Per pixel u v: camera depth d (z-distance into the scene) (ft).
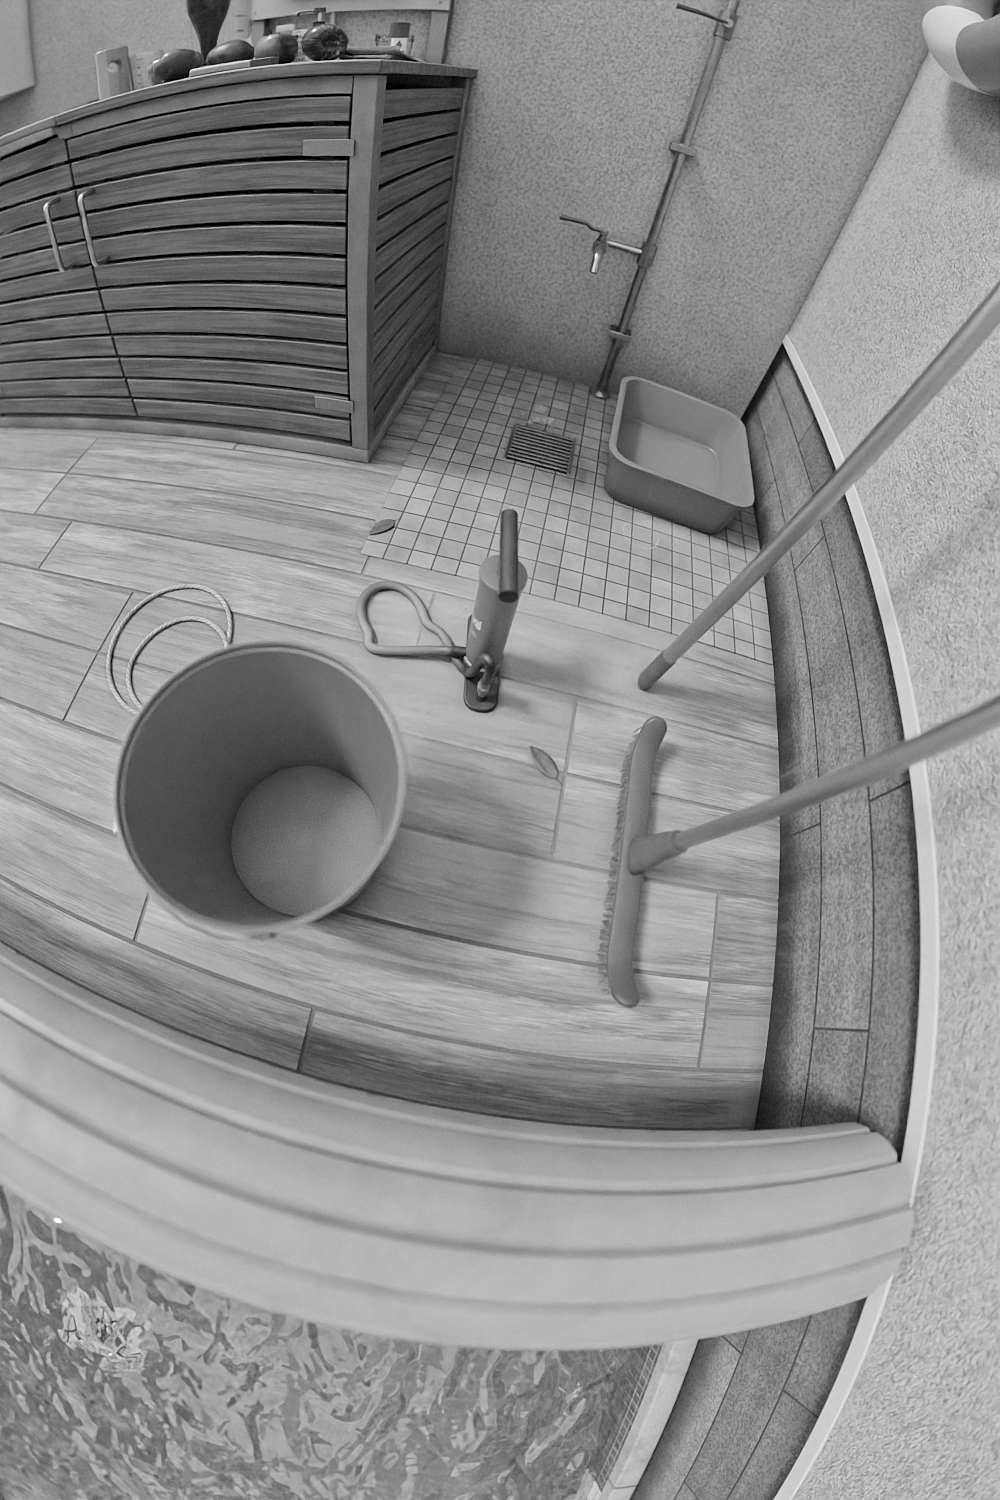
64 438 3.587
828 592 3.009
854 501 2.669
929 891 1.647
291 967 2.303
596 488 4.042
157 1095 1.022
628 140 2.629
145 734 1.744
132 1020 1.268
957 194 1.452
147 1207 0.792
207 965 2.225
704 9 1.490
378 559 3.412
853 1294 0.880
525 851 2.742
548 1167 1.151
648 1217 1.020
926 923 1.609
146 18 1.378
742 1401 1.035
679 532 3.978
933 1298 0.715
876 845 2.149
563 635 3.370
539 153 2.855
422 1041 2.254
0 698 2.559
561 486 3.983
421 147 2.283
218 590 3.130
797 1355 1.034
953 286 1.689
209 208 2.040
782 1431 0.733
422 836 2.693
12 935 2.026
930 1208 0.981
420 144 2.265
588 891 2.697
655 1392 1.384
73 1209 0.740
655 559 3.792
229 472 3.593
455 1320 0.798
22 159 1.401
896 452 2.297
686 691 3.338
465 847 2.704
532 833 2.789
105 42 1.456
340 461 3.785
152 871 1.560
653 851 2.399
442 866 2.643
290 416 3.467
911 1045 1.524
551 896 2.659
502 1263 0.891
